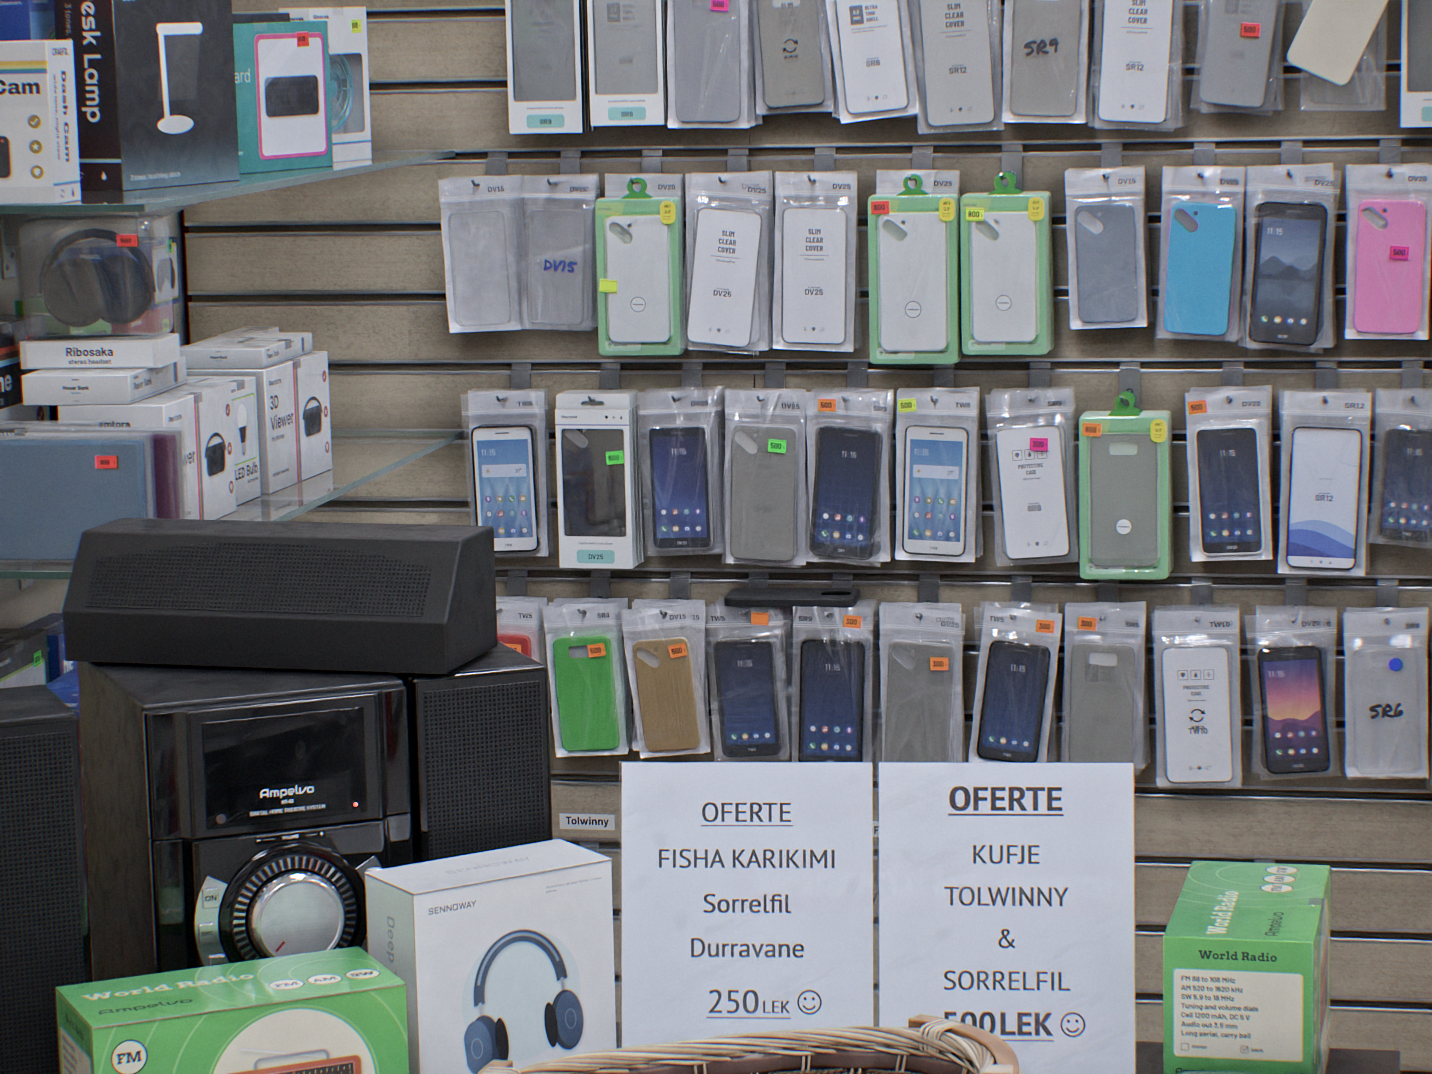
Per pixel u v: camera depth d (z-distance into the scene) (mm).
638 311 4058
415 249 4197
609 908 2856
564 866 2827
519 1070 2693
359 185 4197
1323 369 4002
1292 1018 2773
